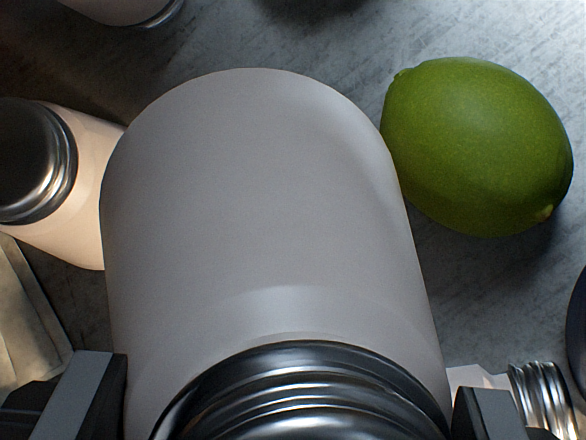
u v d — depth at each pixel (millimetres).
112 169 234
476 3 489
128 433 176
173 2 491
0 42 520
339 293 171
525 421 430
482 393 173
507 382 440
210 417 153
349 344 162
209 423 153
